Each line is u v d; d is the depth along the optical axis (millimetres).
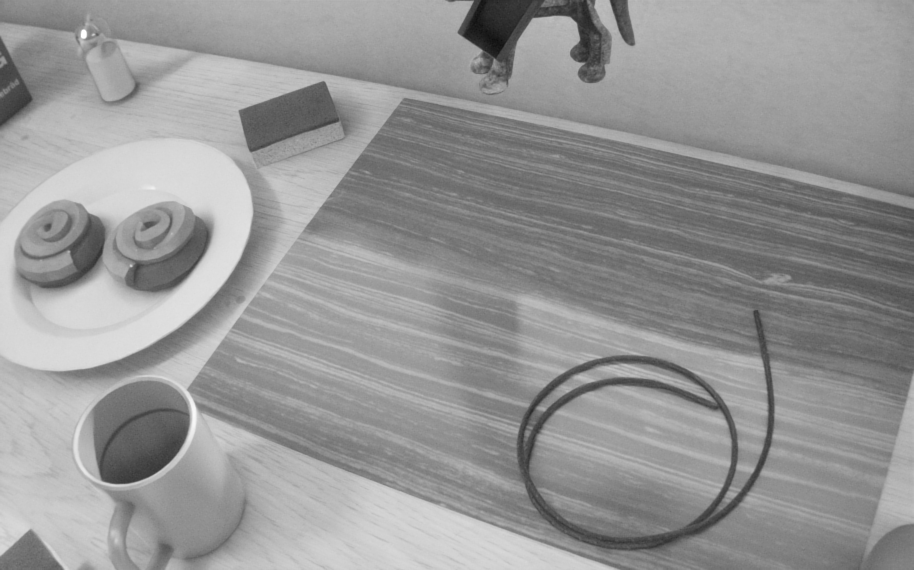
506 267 737
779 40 695
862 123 713
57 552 634
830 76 696
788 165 777
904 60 655
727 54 726
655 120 809
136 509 564
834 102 711
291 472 651
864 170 744
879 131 710
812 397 624
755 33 701
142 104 946
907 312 653
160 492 556
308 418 676
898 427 598
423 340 705
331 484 641
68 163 906
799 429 611
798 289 682
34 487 672
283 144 847
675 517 587
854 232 706
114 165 865
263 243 793
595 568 575
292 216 808
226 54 997
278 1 904
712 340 666
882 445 593
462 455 640
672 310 688
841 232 708
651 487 603
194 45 1010
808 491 582
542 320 700
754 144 778
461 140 834
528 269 732
